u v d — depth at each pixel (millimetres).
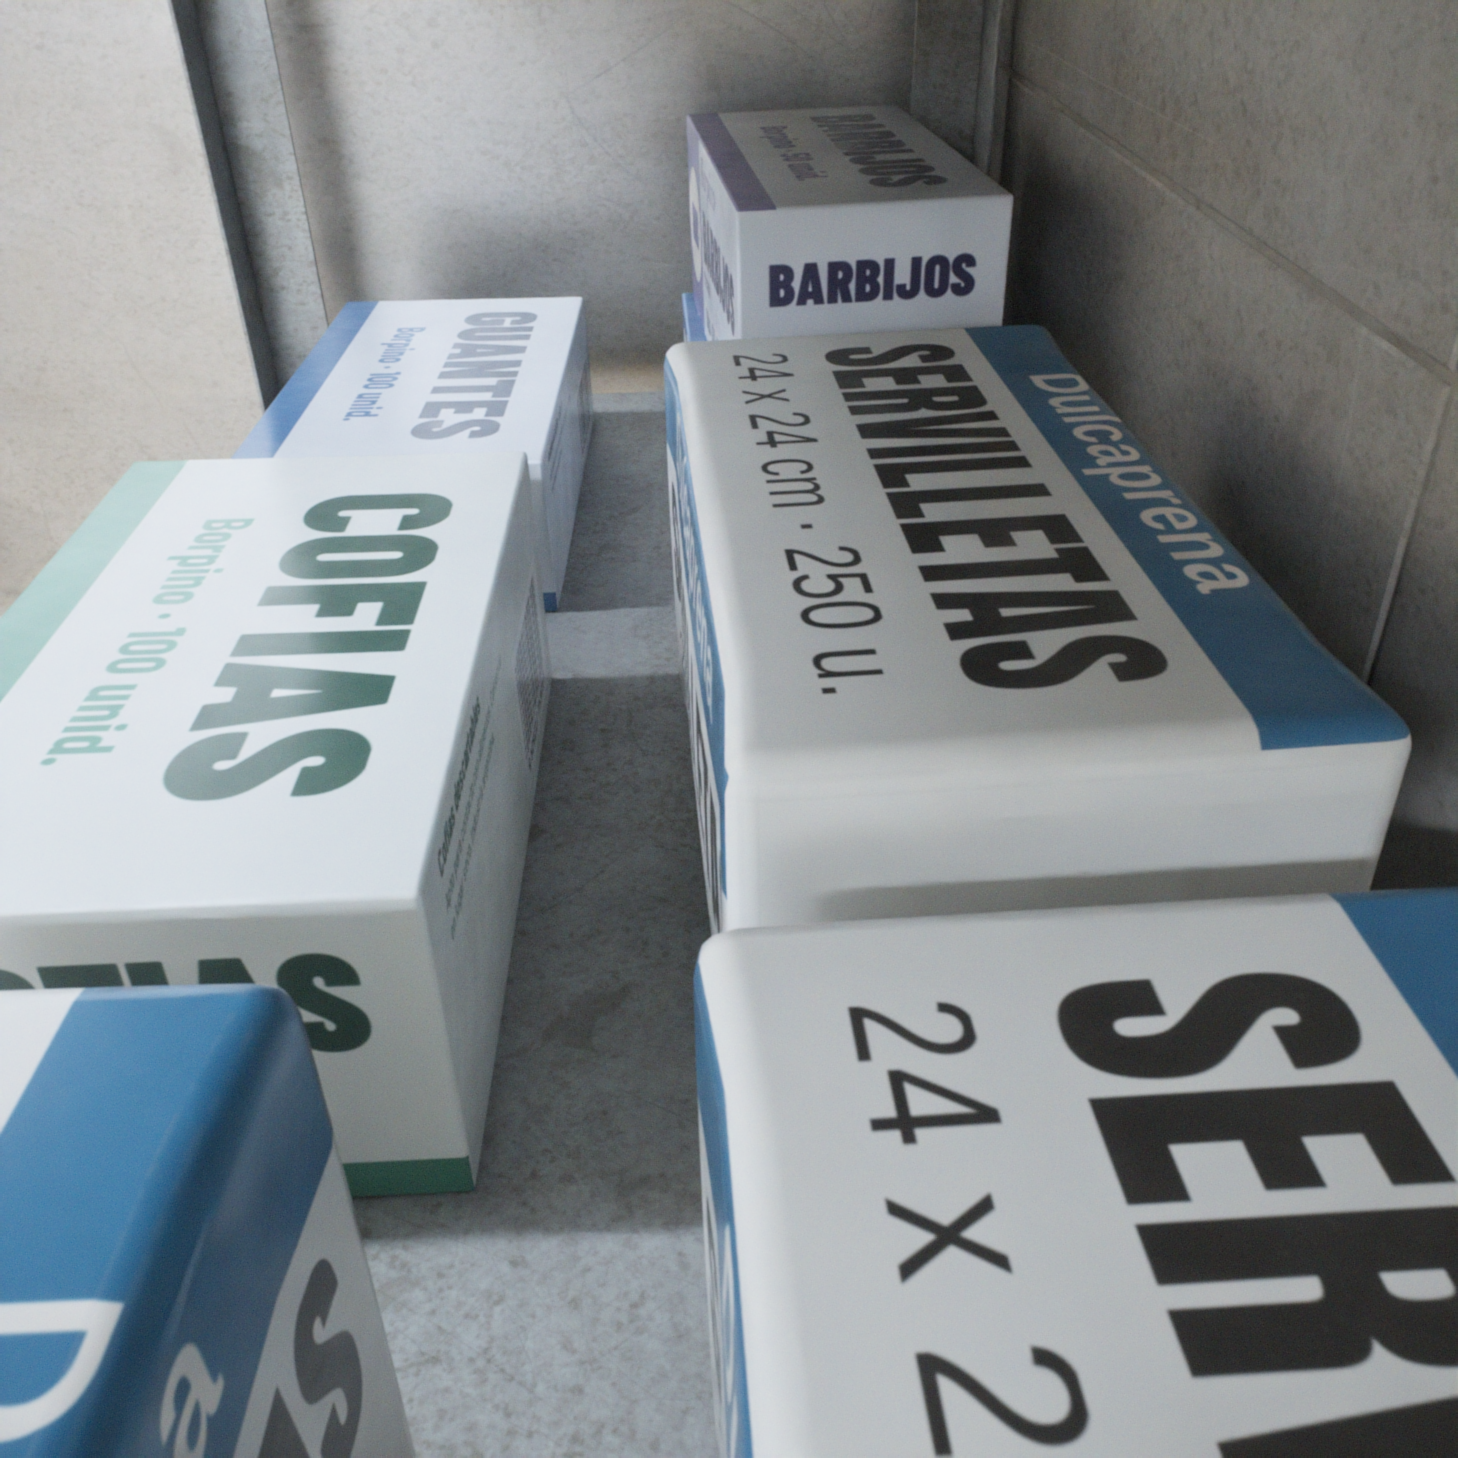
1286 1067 175
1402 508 332
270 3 714
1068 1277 151
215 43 667
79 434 832
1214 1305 148
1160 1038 180
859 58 740
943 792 238
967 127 704
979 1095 172
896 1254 154
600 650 528
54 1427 140
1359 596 355
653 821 436
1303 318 380
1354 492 355
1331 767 242
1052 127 616
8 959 275
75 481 848
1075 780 239
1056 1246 154
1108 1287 150
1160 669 257
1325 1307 148
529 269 791
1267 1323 146
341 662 345
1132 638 267
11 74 726
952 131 704
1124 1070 175
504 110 745
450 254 785
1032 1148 165
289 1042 191
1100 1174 162
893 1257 153
